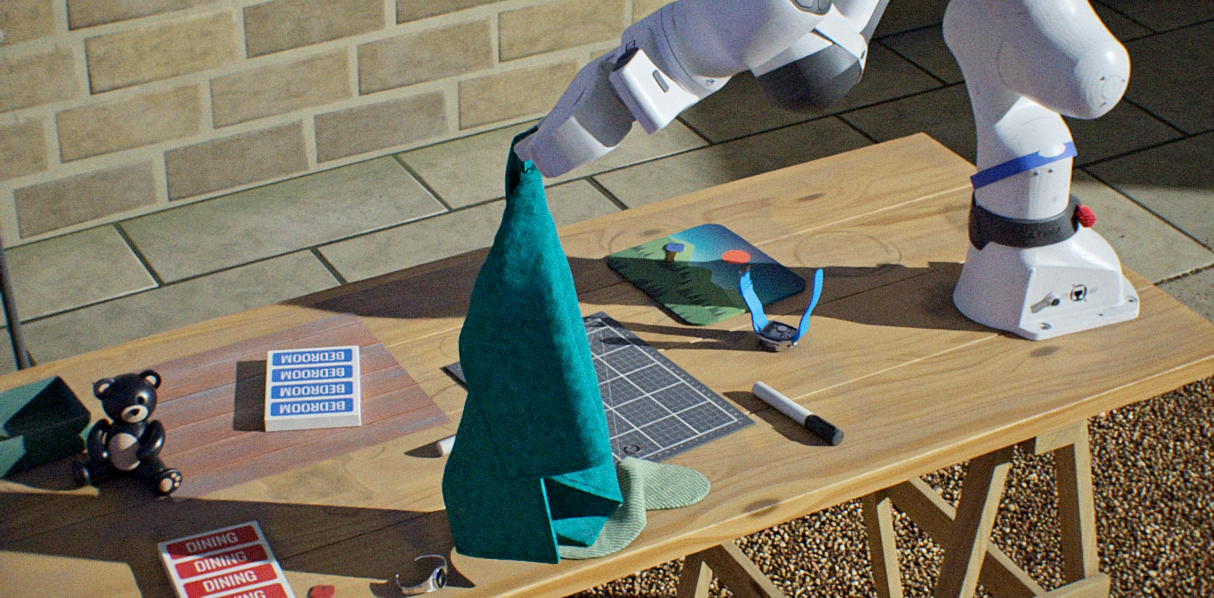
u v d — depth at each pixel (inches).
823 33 82.03
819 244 115.98
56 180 177.87
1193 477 151.21
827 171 122.92
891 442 100.56
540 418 87.73
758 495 97.13
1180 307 110.54
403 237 179.69
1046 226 106.56
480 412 88.57
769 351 107.12
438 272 113.58
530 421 87.94
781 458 99.52
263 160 186.26
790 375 105.32
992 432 101.34
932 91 202.67
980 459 106.28
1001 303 108.29
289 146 186.90
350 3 183.90
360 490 97.47
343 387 103.18
